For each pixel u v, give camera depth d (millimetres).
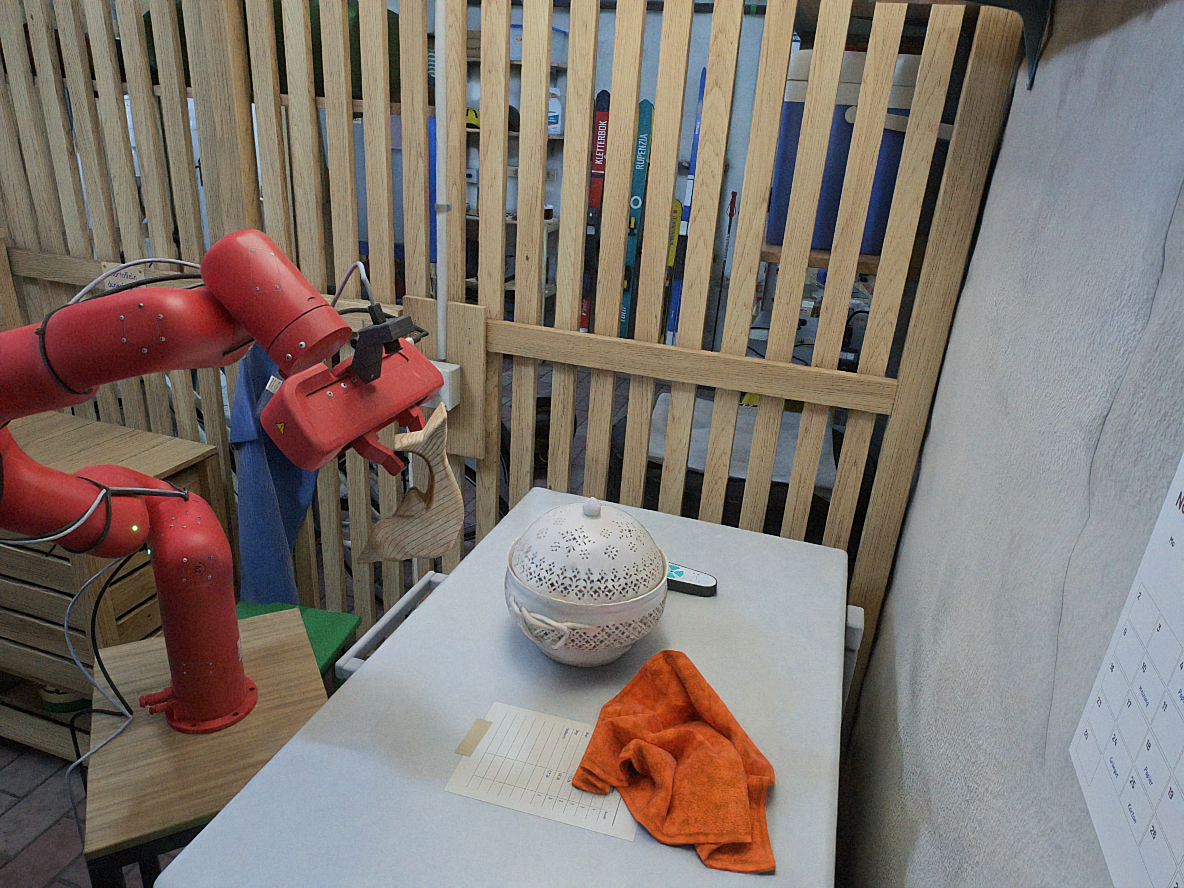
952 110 1791
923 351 1327
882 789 1172
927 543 1169
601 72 4844
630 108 1362
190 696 1117
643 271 1454
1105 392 561
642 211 4940
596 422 1591
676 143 1359
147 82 1645
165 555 1023
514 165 5212
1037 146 937
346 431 700
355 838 781
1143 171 553
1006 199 1052
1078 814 476
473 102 5149
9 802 1801
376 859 761
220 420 1903
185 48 1652
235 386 1845
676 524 1448
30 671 1697
